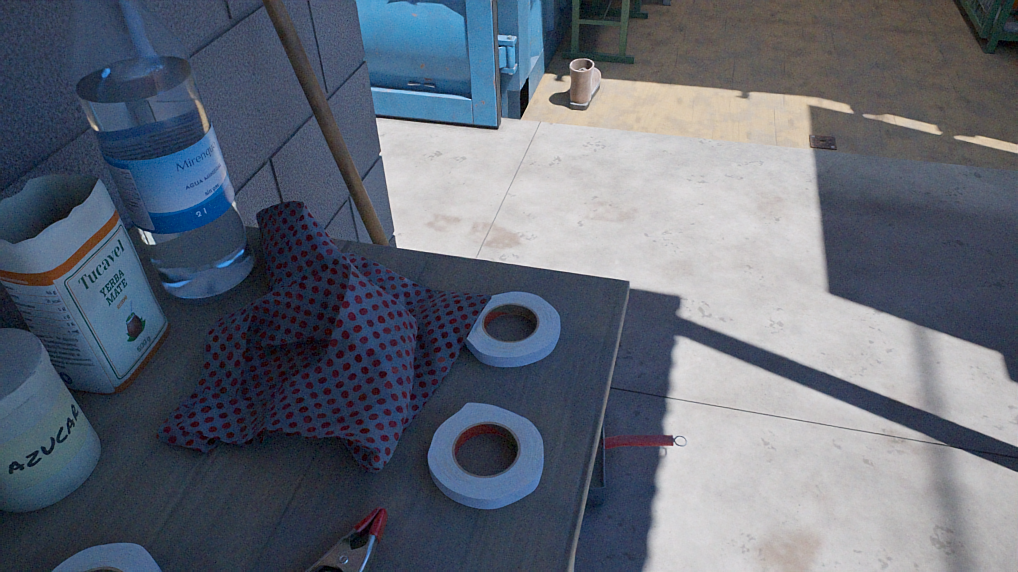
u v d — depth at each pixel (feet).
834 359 5.994
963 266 6.855
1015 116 9.028
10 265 1.752
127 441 1.934
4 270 1.772
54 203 1.982
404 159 8.581
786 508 4.961
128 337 2.050
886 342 6.127
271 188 3.585
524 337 2.197
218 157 2.159
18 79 2.158
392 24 8.490
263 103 3.410
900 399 5.656
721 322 6.360
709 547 4.758
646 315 6.451
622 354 6.097
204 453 1.899
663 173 8.212
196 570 1.651
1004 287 6.616
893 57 10.417
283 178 3.676
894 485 5.074
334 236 4.326
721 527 4.865
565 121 9.190
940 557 4.661
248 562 1.664
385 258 2.505
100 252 1.908
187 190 2.081
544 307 2.234
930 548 4.710
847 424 5.487
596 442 1.909
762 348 6.110
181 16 2.794
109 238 1.935
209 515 1.759
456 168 8.400
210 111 3.043
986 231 7.258
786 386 5.787
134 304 2.062
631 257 7.078
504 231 7.450
